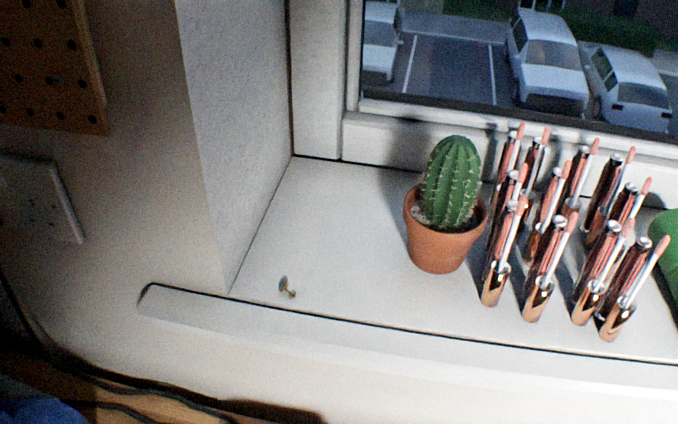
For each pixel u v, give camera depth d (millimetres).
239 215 438
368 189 546
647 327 415
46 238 439
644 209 536
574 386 377
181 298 428
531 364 389
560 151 520
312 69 512
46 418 436
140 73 305
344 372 480
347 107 552
